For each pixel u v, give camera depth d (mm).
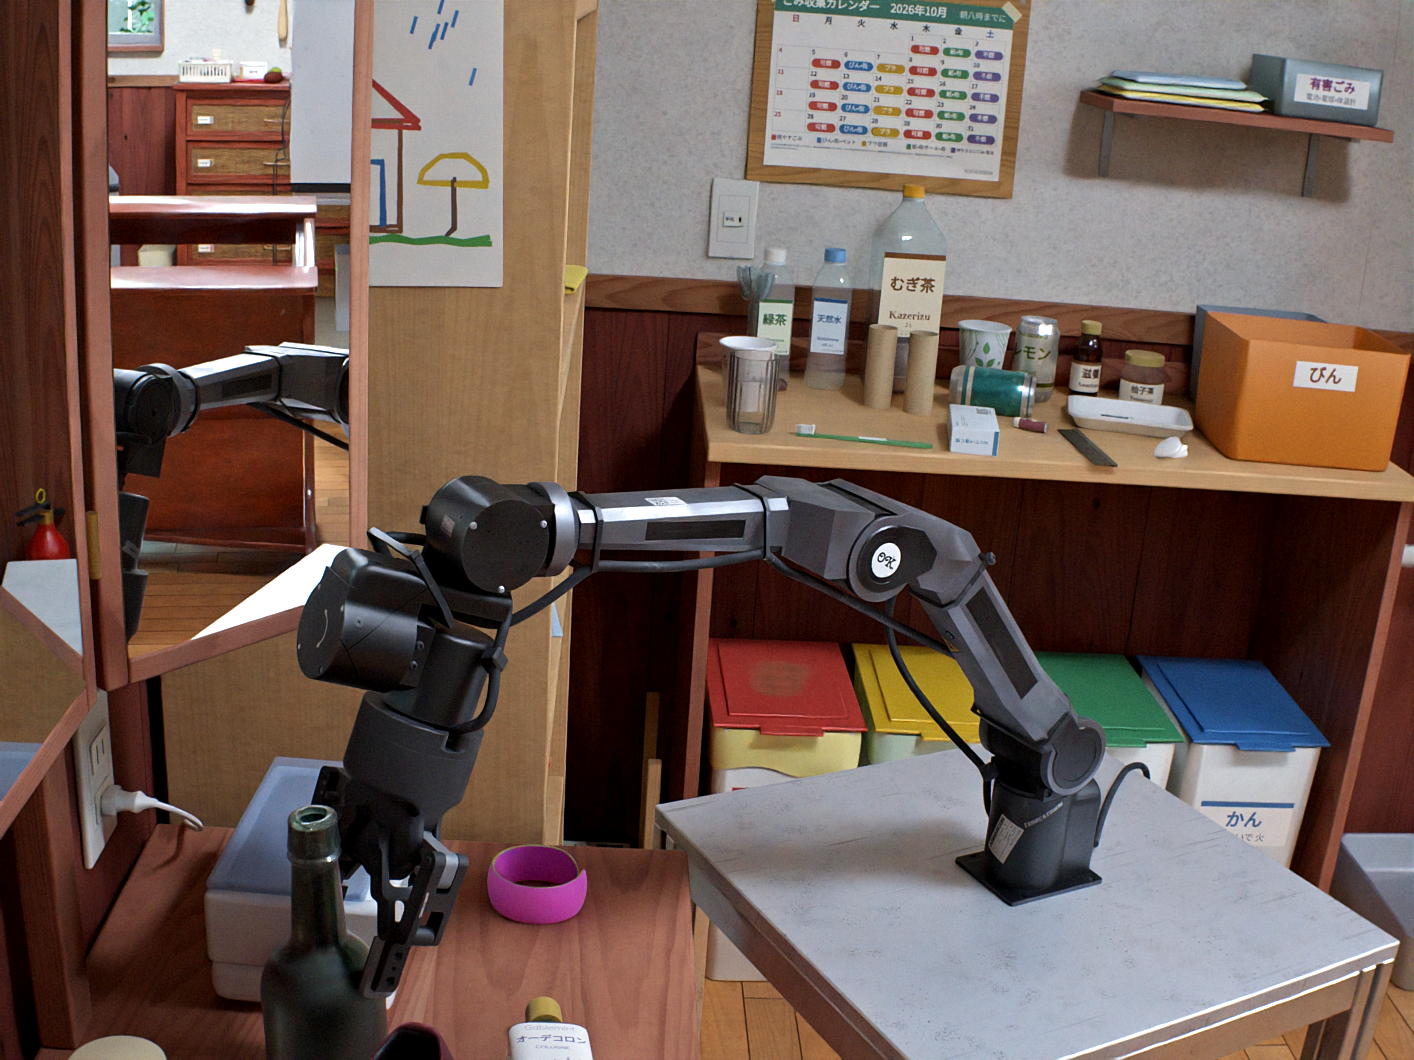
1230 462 2213
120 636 994
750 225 2491
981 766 1295
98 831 1173
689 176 2471
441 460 1263
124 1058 950
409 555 923
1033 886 1294
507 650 1317
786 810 1410
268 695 1323
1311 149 2476
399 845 952
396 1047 885
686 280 2507
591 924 1221
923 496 2644
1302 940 1244
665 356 2555
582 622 2697
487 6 1150
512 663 1321
